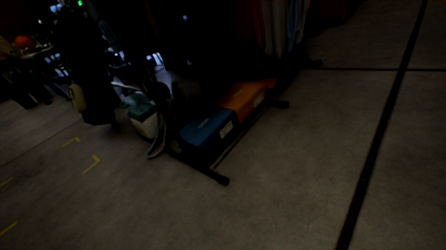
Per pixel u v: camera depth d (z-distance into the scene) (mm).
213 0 955
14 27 2980
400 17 1790
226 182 916
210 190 943
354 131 955
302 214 731
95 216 1032
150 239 837
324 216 703
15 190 1471
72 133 2002
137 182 1140
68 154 1670
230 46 1058
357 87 1208
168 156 1240
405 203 661
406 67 1221
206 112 1133
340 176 800
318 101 1217
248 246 702
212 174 962
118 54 3727
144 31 717
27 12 3034
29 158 1838
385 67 1280
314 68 1565
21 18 3006
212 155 1034
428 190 671
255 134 1155
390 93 1090
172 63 2516
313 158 907
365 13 2137
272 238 699
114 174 1263
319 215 710
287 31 1044
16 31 3007
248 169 972
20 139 2322
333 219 686
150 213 942
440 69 1118
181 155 1141
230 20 939
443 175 693
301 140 1013
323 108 1153
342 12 2069
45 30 1988
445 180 679
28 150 2007
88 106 1493
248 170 968
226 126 1062
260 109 1206
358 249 603
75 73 1428
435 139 803
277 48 1120
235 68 1943
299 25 1143
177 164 1157
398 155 796
